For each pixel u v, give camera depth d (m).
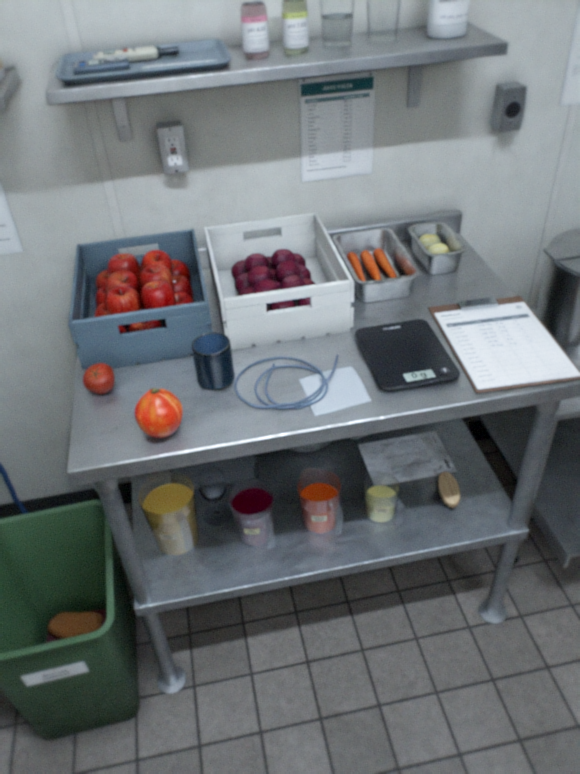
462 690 1.768
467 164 1.782
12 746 1.716
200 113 1.568
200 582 1.601
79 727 1.710
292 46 1.382
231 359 1.351
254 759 1.662
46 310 1.810
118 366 1.446
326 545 1.666
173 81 1.309
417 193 1.807
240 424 1.289
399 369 1.366
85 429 1.301
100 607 1.977
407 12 1.518
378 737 1.687
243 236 1.786
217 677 1.830
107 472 1.233
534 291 2.095
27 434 2.062
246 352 1.469
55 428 2.069
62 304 1.808
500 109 1.656
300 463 1.888
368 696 1.768
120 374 1.431
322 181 1.732
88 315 1.586
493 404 1.320
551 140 1.786
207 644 1.907
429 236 1.736
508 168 1.813
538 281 2.074
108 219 1.685
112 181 1.627
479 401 1.308
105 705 1.666
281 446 1.279
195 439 1.263
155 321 1.458
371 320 1.540
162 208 1.694
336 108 1.619
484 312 1.532
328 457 1.901
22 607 1.809
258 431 1.271
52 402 2.005
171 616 1.982
